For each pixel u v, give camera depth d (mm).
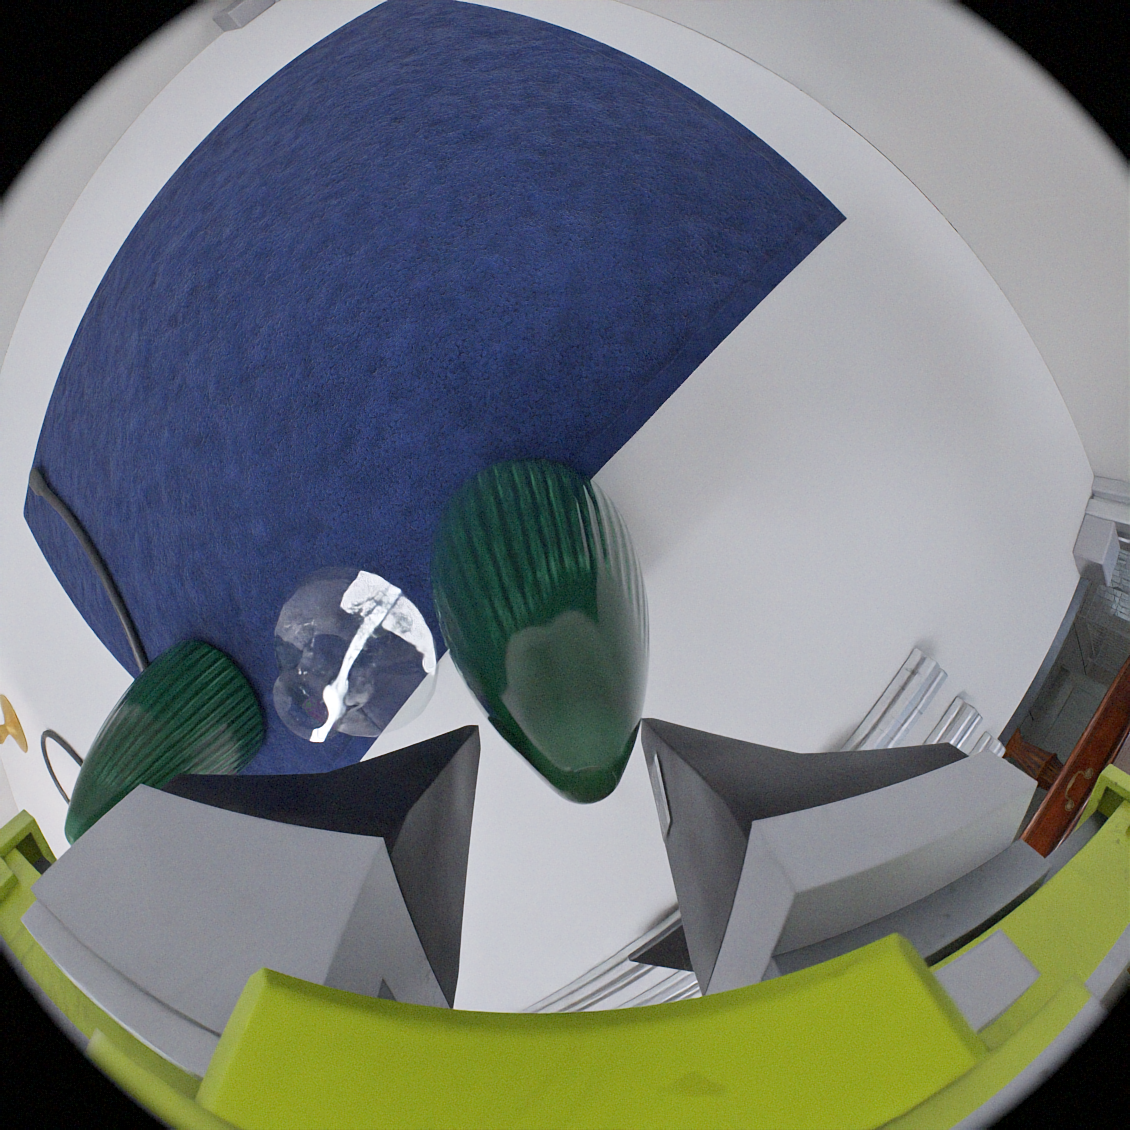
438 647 195
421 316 162
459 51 121
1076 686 1231
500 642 88
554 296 164
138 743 117
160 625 183
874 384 183
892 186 154
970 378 183
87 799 84
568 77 133
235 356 157
